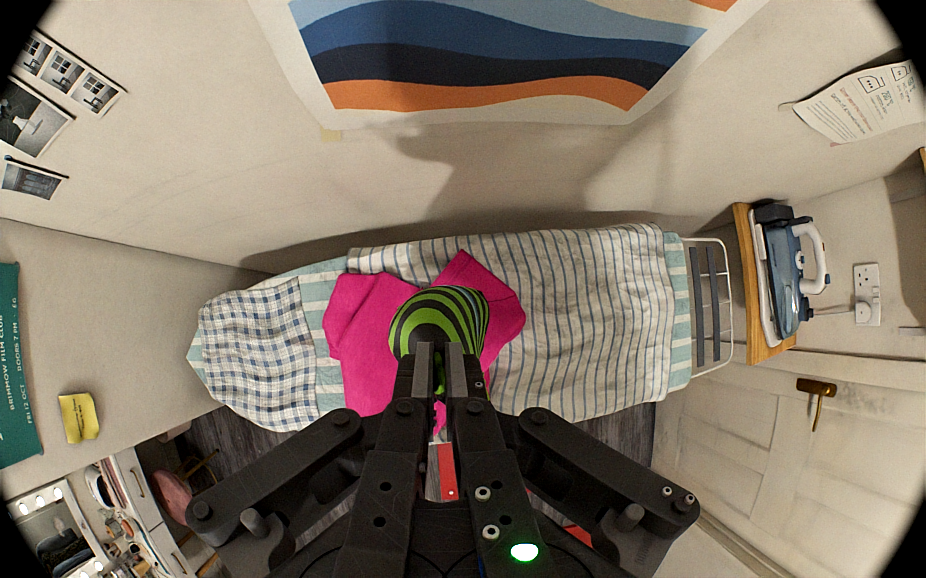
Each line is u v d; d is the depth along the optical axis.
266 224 0.465
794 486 0.449
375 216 0.532
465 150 0.324
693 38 0.122
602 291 0.532
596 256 0.534
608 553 0.052
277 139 0.234
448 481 1.331
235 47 0.113
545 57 0.172
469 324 0.243
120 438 0.264
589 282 0.531
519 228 0.751
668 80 0.175
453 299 0.250
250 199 0.350
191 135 0.178
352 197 0.423
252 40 0.114
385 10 0.120
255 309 0.499
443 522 0.054
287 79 0.161
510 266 0.525
